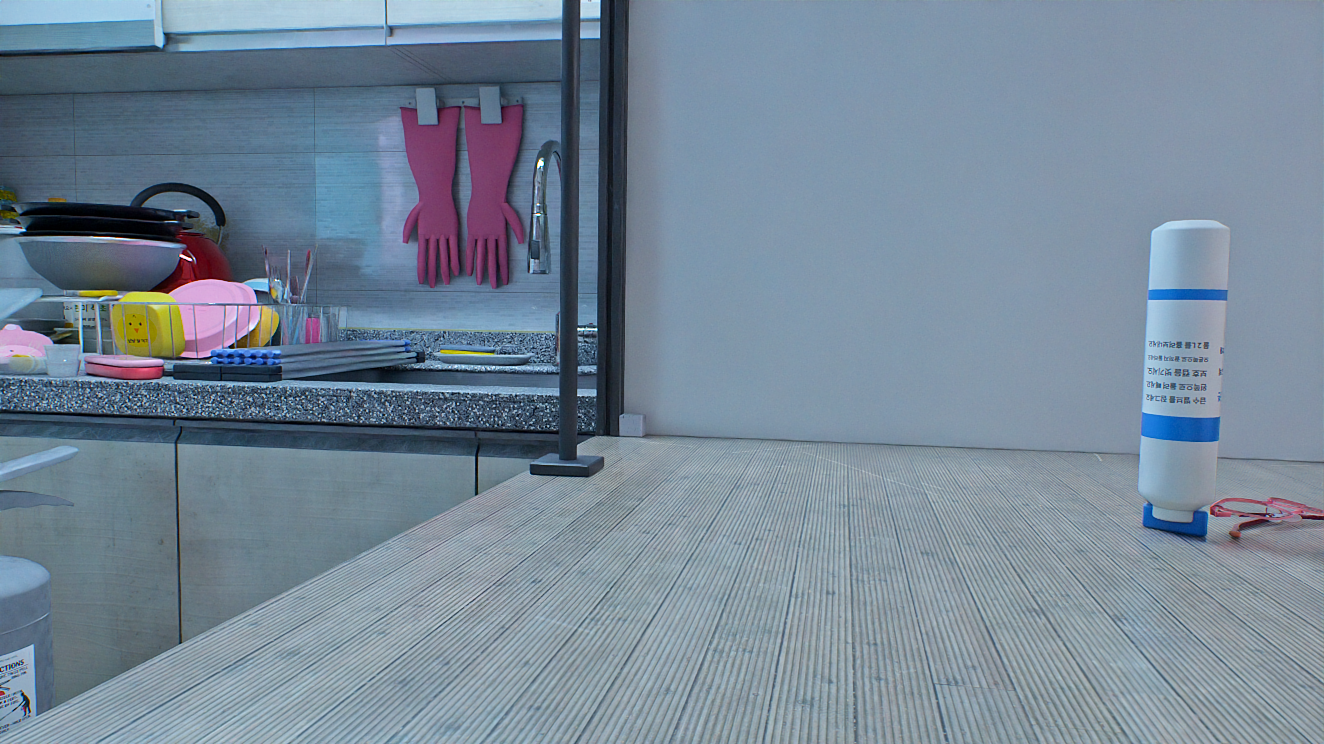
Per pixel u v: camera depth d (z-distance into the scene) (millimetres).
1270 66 1036
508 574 563
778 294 1154
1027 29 1080
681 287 1176
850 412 1148
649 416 1195
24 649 1205
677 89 1159
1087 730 363
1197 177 1057
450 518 708
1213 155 1053
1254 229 1050
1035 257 1095
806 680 408
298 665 416
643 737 352
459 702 380
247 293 1719
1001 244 1101
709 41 1148
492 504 761
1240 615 506
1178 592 547
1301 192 1039
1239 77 1043
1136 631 478
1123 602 526
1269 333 1055
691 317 1176
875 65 1114
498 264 1984
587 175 1939
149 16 1692
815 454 1053
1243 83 1042
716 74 1149
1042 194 1089
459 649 439
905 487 862
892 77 1111
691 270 1172
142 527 1414
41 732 348
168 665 414
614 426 1173
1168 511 689
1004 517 742
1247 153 1046
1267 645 461
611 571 572
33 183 2151
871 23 1111
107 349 1747
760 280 1157
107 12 1705
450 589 531
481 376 1855
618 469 935
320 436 1372
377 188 2016
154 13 1690
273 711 369
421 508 1339
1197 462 672
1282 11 1030
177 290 1694
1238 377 1064
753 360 1165
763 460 1005
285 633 456
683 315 1178
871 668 423
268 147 2050
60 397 1399
